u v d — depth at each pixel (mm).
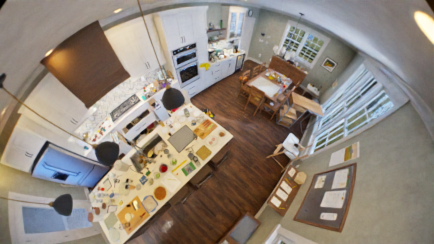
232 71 3943
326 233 598
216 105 3352
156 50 1766
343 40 1565
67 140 1280
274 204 1425
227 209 2179
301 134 3010
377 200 335
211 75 3289
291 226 1062
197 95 3543
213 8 1862
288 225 1121
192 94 3315
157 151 1941
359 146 774
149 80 2409
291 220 1146
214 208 2184
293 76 3747
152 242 1799
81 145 1576
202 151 1691
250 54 4725
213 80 3551
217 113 3214
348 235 406
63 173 1169
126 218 1219
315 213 876
